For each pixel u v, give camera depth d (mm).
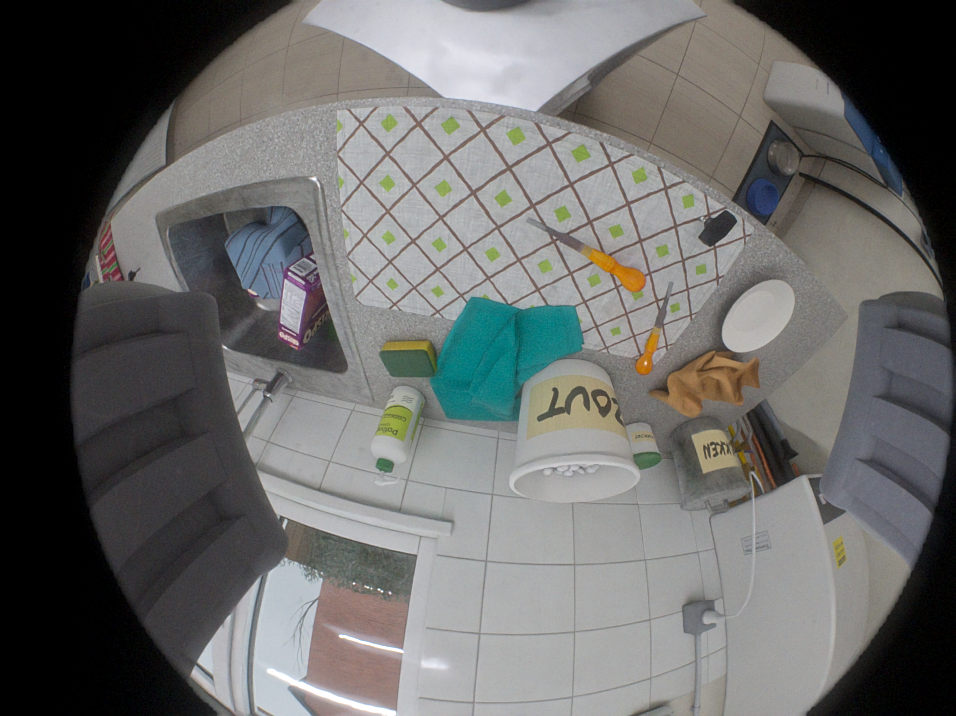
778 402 834
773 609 296
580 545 525
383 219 267
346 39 335
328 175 215
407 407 498
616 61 297
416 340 429
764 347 371
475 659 334
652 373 455
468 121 185
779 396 833
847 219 405
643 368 406
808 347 349
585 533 546
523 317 376
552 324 383
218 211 207
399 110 169
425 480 552
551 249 296
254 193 206
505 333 387
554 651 364
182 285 293
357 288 346
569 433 336
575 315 368
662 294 326
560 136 194
